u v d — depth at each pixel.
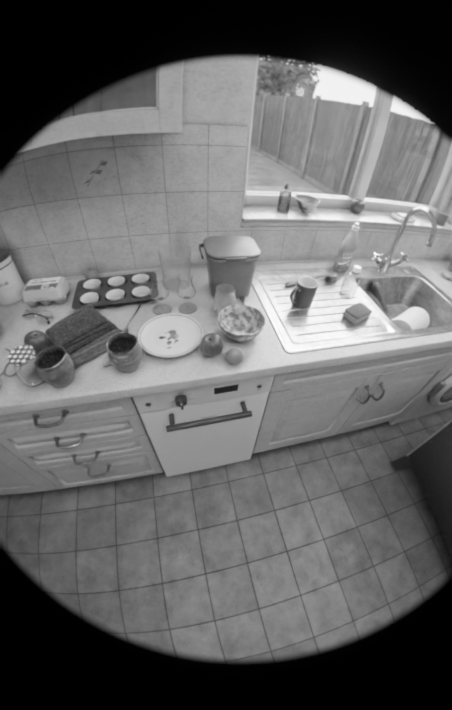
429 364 1.131
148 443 1.014
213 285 0.945
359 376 1.035
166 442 1.022
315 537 1.252
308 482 1.440
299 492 1.400
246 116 0.773
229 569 1.136
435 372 1.235
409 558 1.185
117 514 1.248
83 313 0.811
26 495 1.240
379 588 1.093
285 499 1.371
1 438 0.769
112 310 0.901
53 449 0.888
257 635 0.956
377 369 1.031
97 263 1.010
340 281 1.162
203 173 0.872
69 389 0.675
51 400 0.650
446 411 1.831
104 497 1.295
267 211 1.112
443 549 1.204
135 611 0.977
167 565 1.123
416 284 1.289
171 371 0.744
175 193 0.898
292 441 1.383
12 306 0.882
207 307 0.952
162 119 0.514
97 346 0.758
